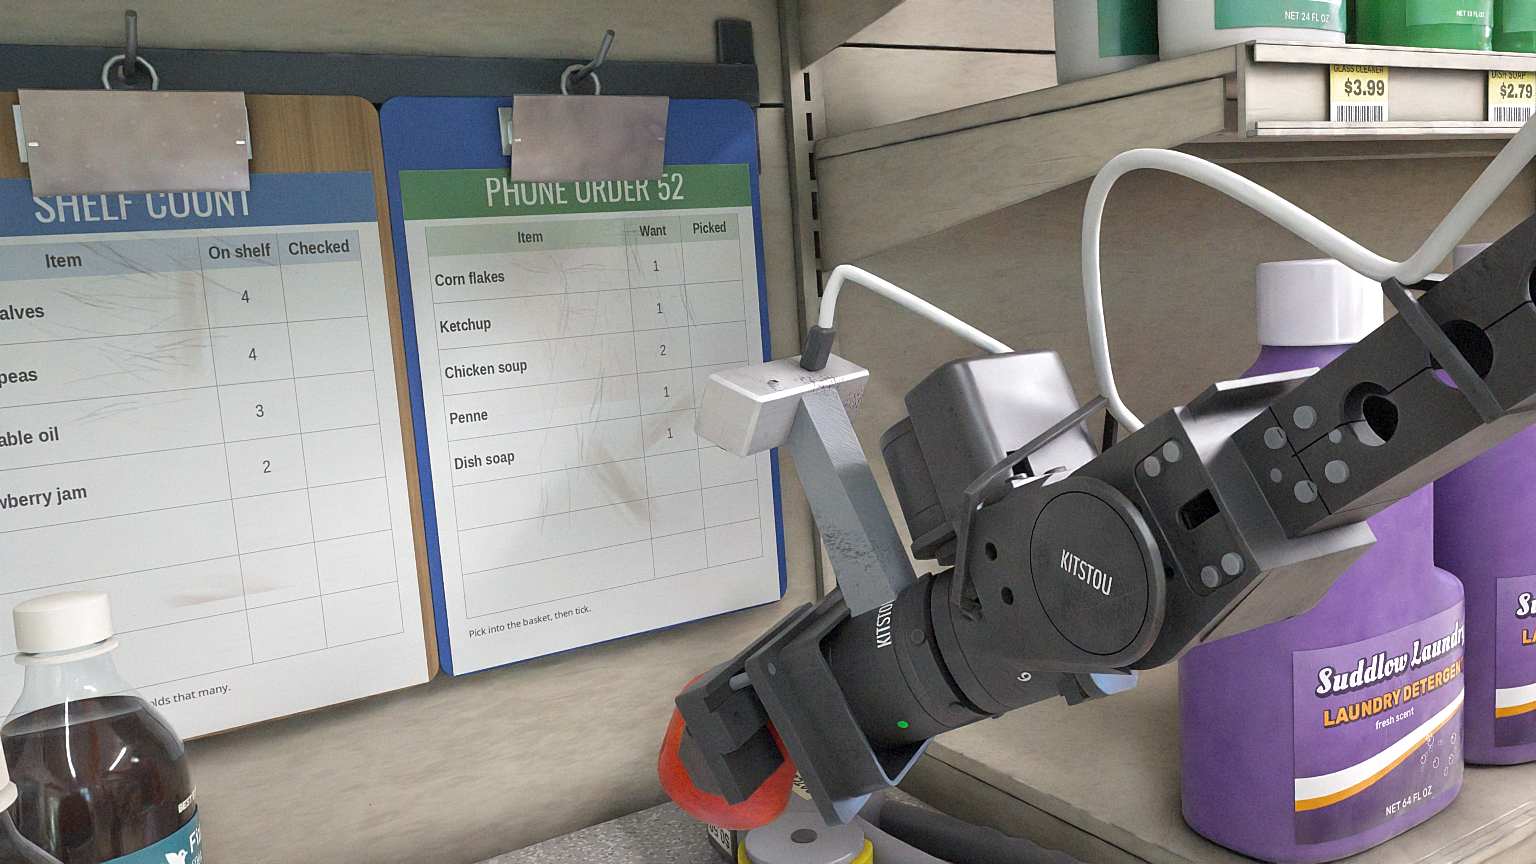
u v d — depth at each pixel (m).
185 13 0.603
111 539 0.585
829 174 0.778
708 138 0.735
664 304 0.727
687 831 0.723
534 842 0.734
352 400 0.638
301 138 0.616
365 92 0.642
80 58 0.574
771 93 0.778
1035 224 0.902
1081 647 0.357
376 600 0.652
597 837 0.723
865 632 0.458
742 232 0.751
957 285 0.869
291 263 0.618
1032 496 0.368
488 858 0.719
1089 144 0.586
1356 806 0.573
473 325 0.669
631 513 0.726
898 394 0.849
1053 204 0.910
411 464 0.657
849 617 0.473
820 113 0.789
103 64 0.579
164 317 0.590
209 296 0.599
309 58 0.626
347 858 0.676
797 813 0.652
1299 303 0.580
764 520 0.775
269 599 0.624
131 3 0.591
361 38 0.647
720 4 0.755
